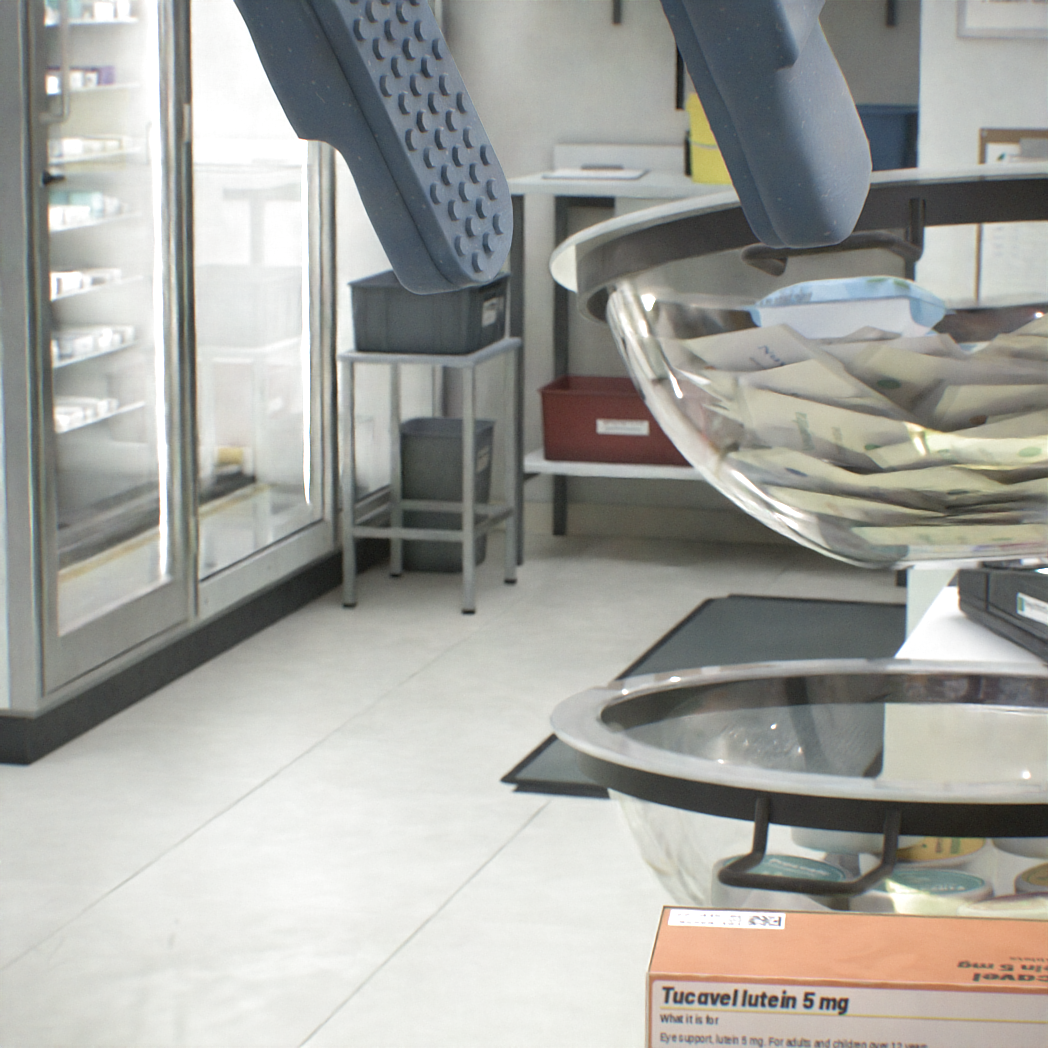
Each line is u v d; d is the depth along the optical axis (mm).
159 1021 4088
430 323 6646
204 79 7713
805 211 379
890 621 6630
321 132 395
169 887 4693
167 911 4572
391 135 393
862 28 7324
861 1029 757
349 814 5109
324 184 6772
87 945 4409
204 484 7619
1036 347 1197
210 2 7675
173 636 6024
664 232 1197
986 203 1135
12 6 5184
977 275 4899
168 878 4740
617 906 4605
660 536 7651
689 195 6991
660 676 6100
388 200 400
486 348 6792
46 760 5454
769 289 7486
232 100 7702
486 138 413
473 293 6635
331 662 6246
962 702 1482
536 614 6725
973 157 4876
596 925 4512
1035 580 1650
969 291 4913
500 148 7604
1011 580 1682
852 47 7338
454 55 7596
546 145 7573
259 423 7825
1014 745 1620
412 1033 4046
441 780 5328
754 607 6774
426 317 6645
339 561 7023
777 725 5701
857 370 1214
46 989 4216
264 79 7671
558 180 7152
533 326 7657
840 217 382
